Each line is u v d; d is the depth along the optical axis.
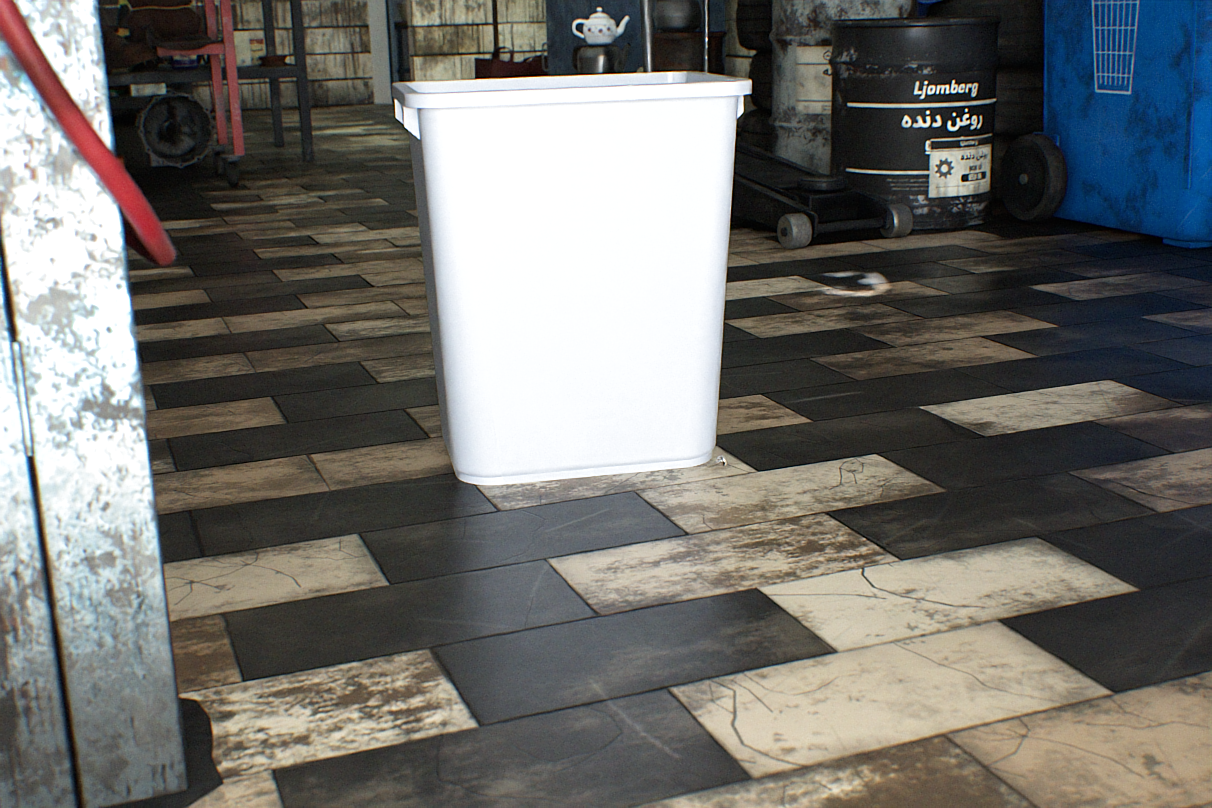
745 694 1.078
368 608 1.252
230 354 2.206
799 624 1.196
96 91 0.836
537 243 1.492
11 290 0.846
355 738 1.029
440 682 1.111
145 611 0.921
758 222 3.365
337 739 1.028
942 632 1.173
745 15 4.136
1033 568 1.298
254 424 1.825
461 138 1.443
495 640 1.182
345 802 0.946
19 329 0.853
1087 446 1.641
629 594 1.266
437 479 1.591
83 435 0.881
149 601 0.921
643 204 1.503
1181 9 2.761
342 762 0.997
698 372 1.573
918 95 3.114
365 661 1.151
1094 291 2.485
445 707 1.071
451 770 0.982
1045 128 3.201
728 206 1.533
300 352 2.206
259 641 1.193
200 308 2.559
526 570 1.327
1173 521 1.402
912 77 3.106
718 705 1.062
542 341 1.525
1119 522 1.404
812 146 3.616
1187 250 2.848
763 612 1.221
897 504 1.471
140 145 5.868
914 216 3.186
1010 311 2.348
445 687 1.103
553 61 5.994
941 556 1.332
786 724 1.031
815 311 2.390
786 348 2.142
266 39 5.509
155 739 0.944
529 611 1.237
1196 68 2.756
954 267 2.740
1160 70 2.840
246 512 1.503
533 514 1.473
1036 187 3.190
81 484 0.887
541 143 1.461
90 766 0.933
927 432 1.711
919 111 3.123
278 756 1.007
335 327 2.373
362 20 7.953
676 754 0.995
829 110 3.572
